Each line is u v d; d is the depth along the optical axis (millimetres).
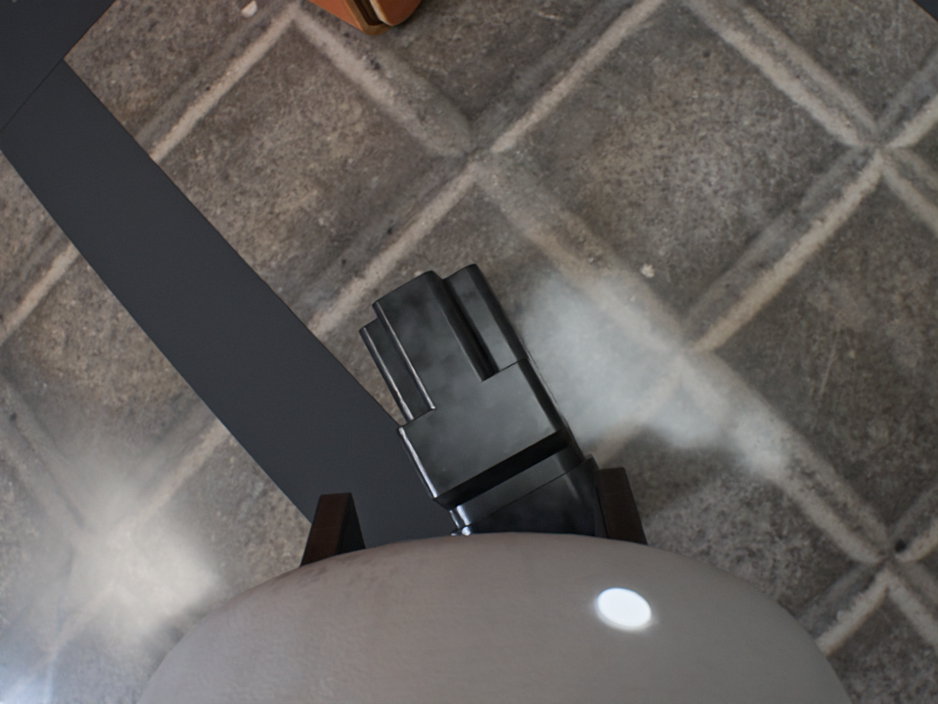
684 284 142
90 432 160
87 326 162
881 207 137
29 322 164
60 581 158
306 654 54
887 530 133
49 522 160
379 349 134
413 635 54
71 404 161
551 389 145
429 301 122
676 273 143
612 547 65
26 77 170
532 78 150
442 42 153
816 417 137
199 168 160
